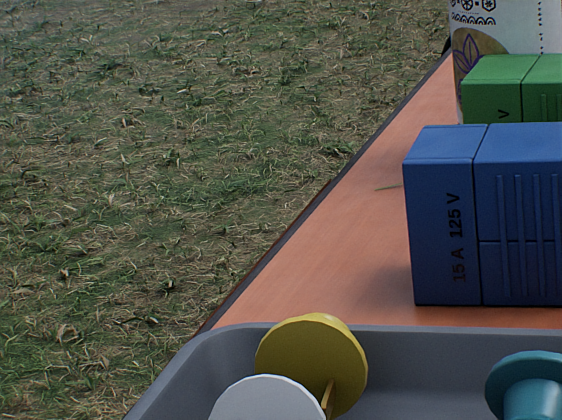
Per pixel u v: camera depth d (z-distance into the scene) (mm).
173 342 2330
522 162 505
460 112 662
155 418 435
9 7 4915
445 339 458
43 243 2806
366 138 3187
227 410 414
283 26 4235
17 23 4668
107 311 2472
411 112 753
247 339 478
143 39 4275
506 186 509
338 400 449
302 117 3384
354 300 544
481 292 526
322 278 566
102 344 2352
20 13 4805
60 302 2530
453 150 522
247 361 478
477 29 636
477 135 534
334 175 2986
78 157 3287
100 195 3029
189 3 4664
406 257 577
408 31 4021
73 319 2456
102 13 4667
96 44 4282
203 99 3615
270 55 3943
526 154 509
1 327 2458
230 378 476
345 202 641
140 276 2599
